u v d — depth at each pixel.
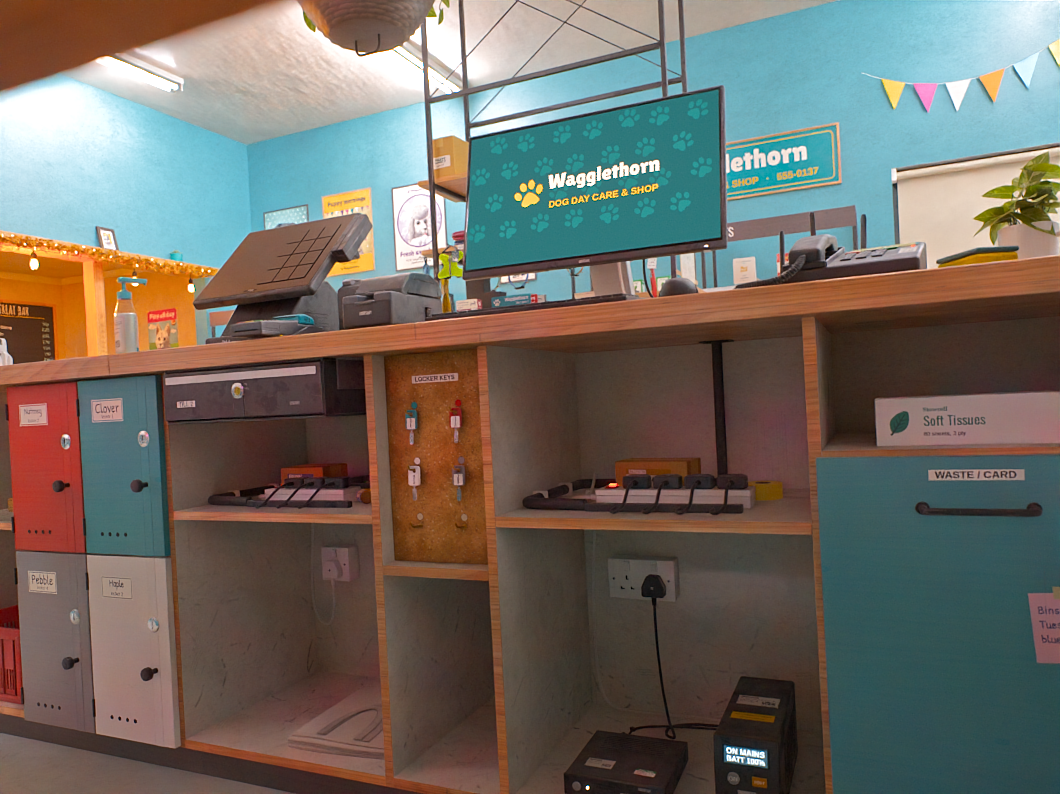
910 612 1.059
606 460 1.714
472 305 4.150
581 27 5.385
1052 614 0.991
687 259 3.832
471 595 1.748
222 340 1.694
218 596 1.768
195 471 1.724
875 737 1.082
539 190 1.562
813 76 5.276
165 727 1.667
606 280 1.652
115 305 8.185
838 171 5.218
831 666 1.103
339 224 1.818
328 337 1.409
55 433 1.791
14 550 2.234
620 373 1.696
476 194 1.623
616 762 1.377
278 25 5.145
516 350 1.453
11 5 0.141
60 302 8.507
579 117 1.556
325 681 1.979
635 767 1.355
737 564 1.602
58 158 5.656
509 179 1.596
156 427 1.654
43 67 0.166
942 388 1.438
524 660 1.425
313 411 1.428
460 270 4.067
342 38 1.776
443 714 1.616
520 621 1.417
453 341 1.301
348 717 1.666
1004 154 4.896
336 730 1.611
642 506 1.306
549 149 1.570
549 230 1.536
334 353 1.404
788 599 1.562
